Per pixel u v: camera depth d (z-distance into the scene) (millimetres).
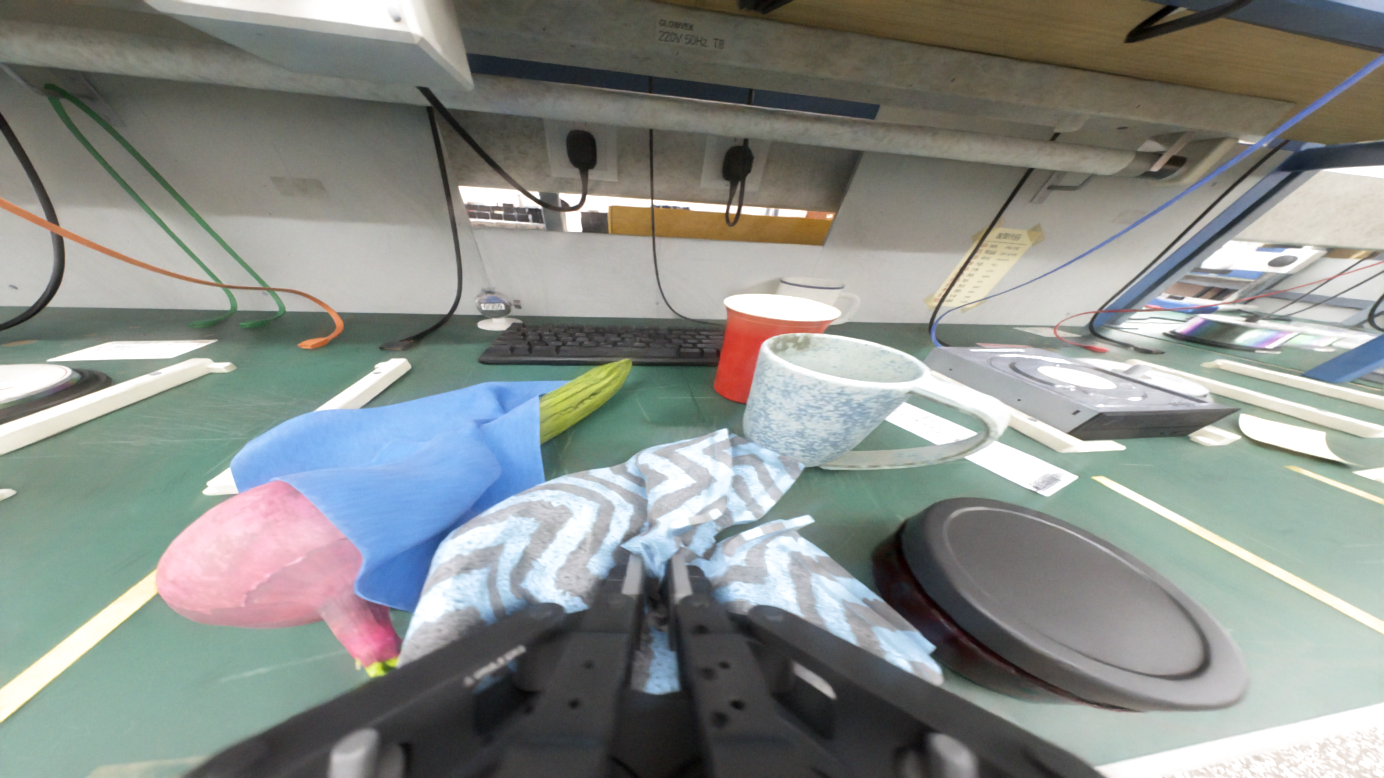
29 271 397
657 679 102
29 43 223
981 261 529
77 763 93
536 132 384
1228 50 248
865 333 531
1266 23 175
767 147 418
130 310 432
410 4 132
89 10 267
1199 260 578
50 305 427
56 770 92
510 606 117
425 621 85
